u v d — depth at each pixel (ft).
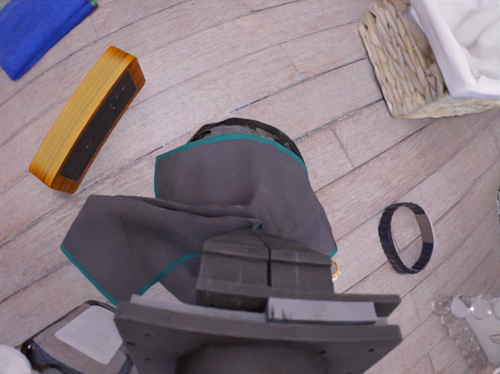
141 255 0.890
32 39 0.876
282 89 1.039
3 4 0.918
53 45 0.934
